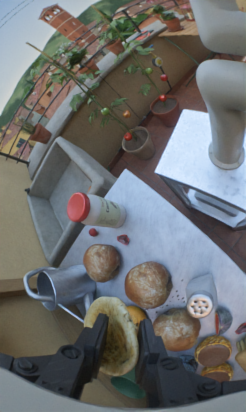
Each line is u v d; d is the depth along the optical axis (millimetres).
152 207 328
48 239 621
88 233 420
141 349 56
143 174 1348
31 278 393
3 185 705
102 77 799
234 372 135
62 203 801
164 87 1186
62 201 804
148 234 322
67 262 455
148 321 79
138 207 346
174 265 280
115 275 338
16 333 238
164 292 244
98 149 1293
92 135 1154
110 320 86
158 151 1301
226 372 131
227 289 215
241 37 58
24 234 580
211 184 403
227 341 173
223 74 129
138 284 249
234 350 163
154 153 1309
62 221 774
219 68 128
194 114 457
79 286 331
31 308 344
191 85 1192
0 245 434
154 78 1050
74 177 778
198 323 209
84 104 915
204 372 161
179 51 891
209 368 163
